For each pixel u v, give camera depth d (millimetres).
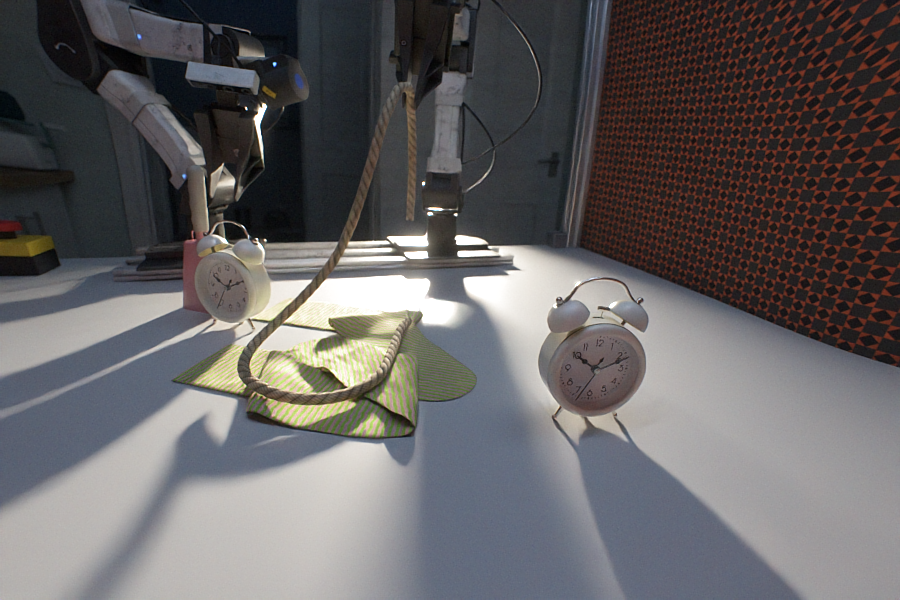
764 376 532
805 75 653
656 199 933
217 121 649
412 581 260
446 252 934
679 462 375
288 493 320
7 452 350
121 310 616
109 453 345
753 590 267
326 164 3210
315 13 2877
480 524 304
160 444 359
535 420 423
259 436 379
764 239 718
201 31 679
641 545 291
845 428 437
